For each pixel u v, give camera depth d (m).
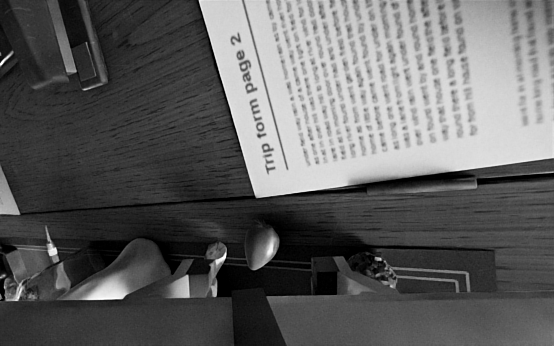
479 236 0.145
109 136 0.262
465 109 0.132
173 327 0.073
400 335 0.069
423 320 0.074
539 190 0.128
